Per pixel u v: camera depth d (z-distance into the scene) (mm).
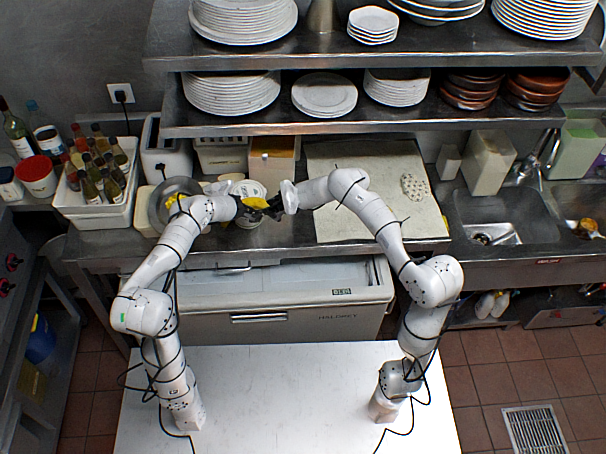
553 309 2330
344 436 1476
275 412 1513
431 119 1491
